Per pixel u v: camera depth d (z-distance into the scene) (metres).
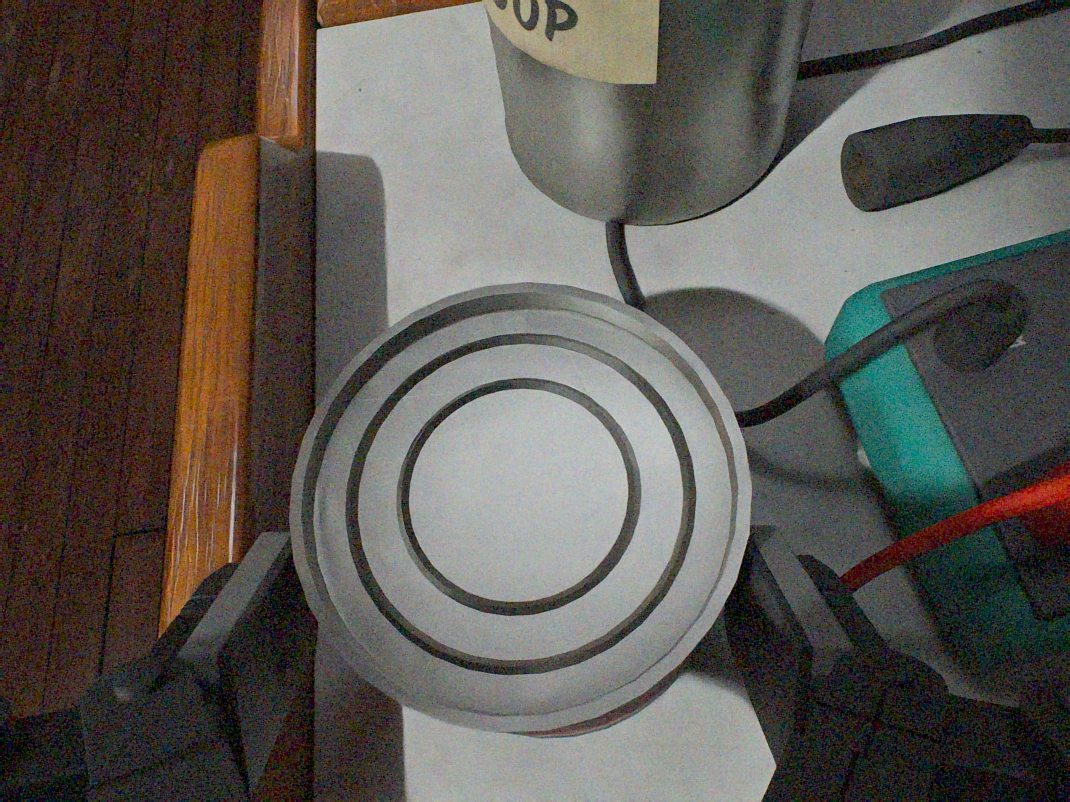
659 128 0.179
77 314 1.236
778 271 0.204
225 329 0.174
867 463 0.182
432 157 0.230
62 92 1.427
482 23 0.248
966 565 0.147
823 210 0.209
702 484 0.127
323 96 0.244
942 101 0.218
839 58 0.223
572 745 0.166
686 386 0.134
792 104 0.223
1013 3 0.228
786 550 0.125
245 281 0.180
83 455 1.140
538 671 0.119
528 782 0.165
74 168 1.353
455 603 0.124
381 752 0.170
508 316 0.143
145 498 1.103
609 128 0.180
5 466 1.147
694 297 0.203
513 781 0.165
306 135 0.237
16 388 1.196
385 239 0.221
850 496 0.180
